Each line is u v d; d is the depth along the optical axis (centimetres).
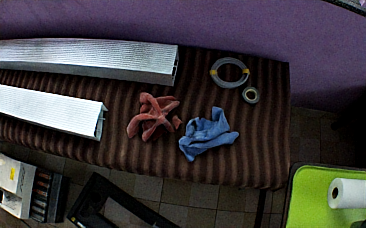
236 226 121.6
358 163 130.9
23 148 135.4
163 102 83.1
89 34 94.4
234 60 88.6
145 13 79.9
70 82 87.7
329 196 74.9
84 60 80.2
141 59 79.8
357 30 65.4
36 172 105.1
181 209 125.2
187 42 93.8
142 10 78.4
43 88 86.9
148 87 86.5
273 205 124.9
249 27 79.5
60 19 84.7
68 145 79.1
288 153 78.1
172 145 79.3
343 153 133.6
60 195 118.9
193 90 85.9
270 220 122.0
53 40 84.2
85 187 118.1
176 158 78.1
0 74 90.1
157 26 86.3
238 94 85.2
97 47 81.9
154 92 85.5
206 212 124.5
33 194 106.9
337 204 67.6
